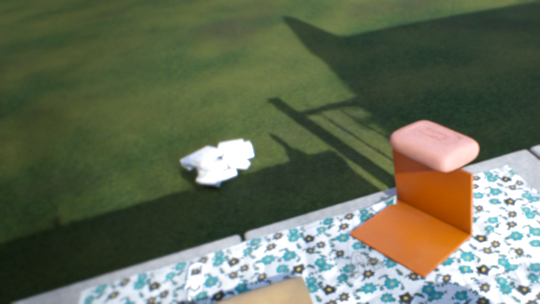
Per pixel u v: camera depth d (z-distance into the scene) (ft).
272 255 1.944
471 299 1.711
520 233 1.965
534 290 1.727
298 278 1.757
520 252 1.878
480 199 2.158
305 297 1.670
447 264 1.851
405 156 1.978
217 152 7.208
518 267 1.820
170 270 1.903
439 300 1.715
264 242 2.009
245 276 1.857
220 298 1.769
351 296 1.748
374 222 2.047
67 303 1.786
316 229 2.058
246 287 1.807
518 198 2.146
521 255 1.865
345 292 1.765
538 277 1.775
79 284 1.866
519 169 2.333
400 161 2.016
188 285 1.806
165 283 1.846
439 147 1.765
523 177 2.280
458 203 1.906
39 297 1.817
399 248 1.914
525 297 1.704
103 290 1.830
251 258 1.937
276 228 2.082
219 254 1.965
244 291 1.792
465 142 1.803
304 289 1.699
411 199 2.094
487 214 2.071
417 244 1.926
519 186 2.220
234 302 1.668
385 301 1.724
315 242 1.993
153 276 1.880
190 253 1.982
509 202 2.128
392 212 2.094
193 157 7.022
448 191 1.911
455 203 1.918
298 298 1.679
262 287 1.726
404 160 1.995
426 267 1.824
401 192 2.117
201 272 1.857
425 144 1.789
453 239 1.938
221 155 7.485
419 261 1.851
